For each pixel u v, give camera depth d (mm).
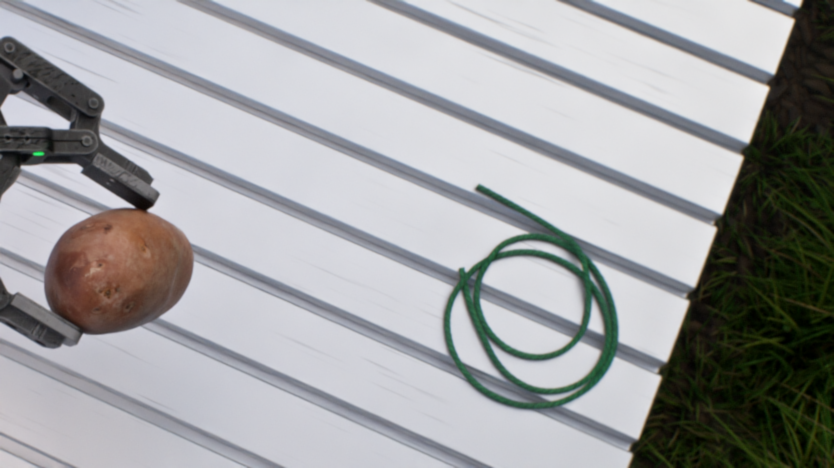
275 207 911
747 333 1682
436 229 895
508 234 894
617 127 912
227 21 933
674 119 920
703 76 921
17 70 613
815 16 1802
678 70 922
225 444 869
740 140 910
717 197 900
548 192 901
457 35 942
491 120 915
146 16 932
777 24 930
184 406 866
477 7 934
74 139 617
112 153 628
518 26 930
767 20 931
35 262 889
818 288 1683
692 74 921
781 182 1721
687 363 1687
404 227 895
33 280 886
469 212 898
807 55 1788
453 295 877
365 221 896
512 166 905
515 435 861
